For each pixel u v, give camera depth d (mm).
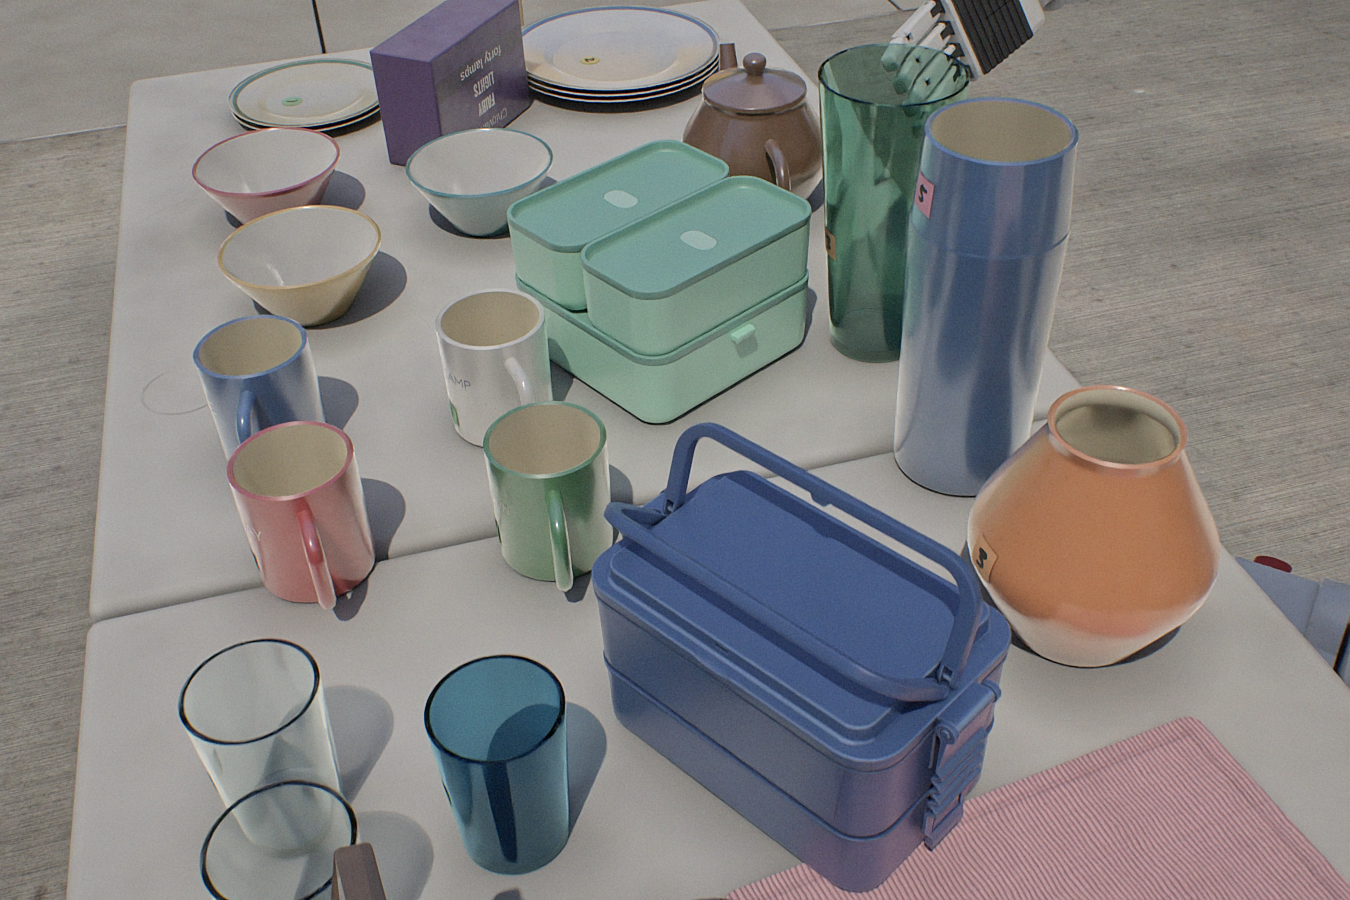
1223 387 2246
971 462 923
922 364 892
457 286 1186
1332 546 1945
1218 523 1991
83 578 1979
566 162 1362
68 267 2673
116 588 904
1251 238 2611
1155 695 804
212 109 1487
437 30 1329
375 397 1062
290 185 1308
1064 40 3375
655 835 740
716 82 1209
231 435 964
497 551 920
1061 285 2504
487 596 887
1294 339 2346
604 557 742
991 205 798
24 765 1715
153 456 1013
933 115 834
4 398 2336
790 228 1004
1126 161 2871
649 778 769
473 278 1195
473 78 1347
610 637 744
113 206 2863
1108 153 2902
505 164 1287
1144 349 2338
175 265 1230
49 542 2043
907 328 896
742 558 721
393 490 974
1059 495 749
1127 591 744
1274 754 768
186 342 1131
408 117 1323
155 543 938
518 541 876
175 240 1265
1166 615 753
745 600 647
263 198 1204
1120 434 816
